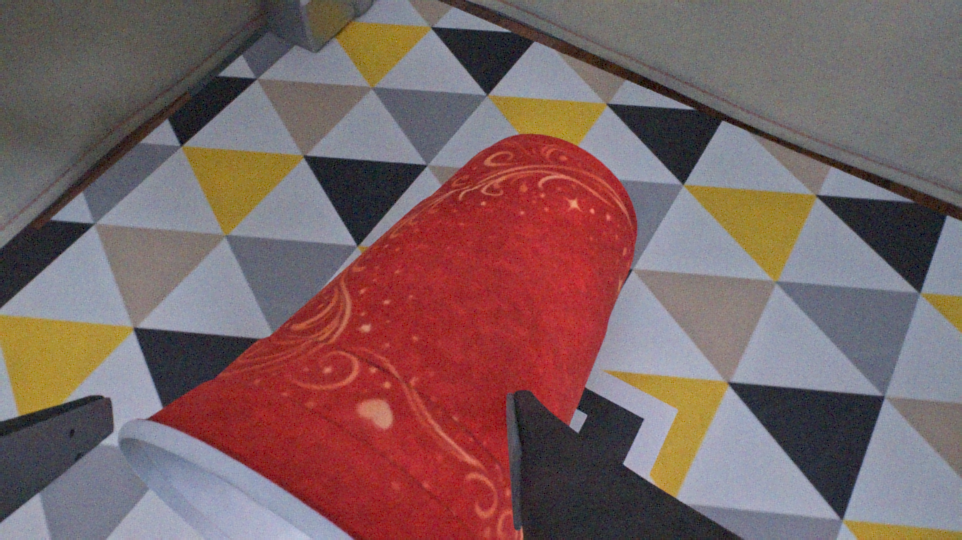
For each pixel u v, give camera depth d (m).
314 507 0.088
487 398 0.114
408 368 0.110
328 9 0.288
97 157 0.265
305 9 0.276
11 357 0.223
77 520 0.196
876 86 0.233
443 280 0.125
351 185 0.259
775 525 0.195
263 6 0.288
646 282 0.237
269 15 0.291
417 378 0.110
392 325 0.116
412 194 0.257
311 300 0.132
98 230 0.249
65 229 0.249
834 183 0.259
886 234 0.247
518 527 0.087
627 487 0.066
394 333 0.115
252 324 0.229
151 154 0.267
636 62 0.285
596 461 0.075
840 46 0.228
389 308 0.119
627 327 0.228
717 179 0.260
